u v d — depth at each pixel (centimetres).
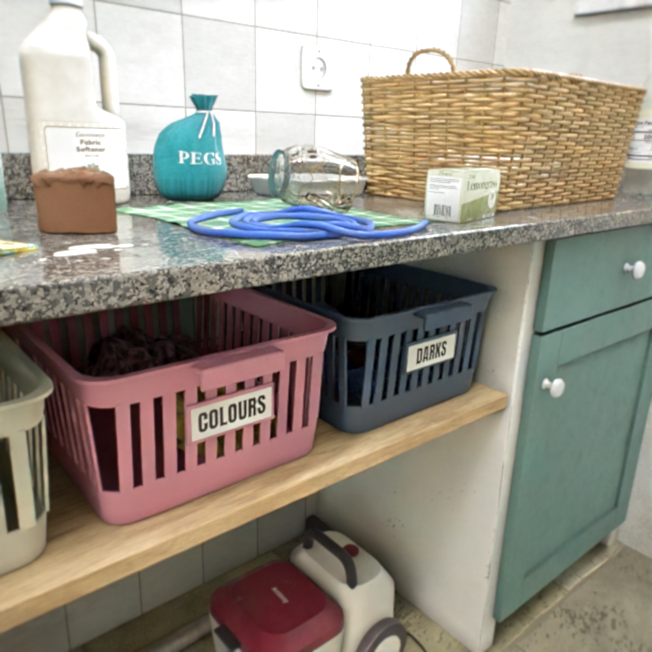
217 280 56.3
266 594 112.8
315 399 81.2
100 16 96.2
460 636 126.9
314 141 129.3
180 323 110.3
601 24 142.6
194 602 135.8
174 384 65.7
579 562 153.0
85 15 94.8
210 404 69.3
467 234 79.1
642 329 130.9
